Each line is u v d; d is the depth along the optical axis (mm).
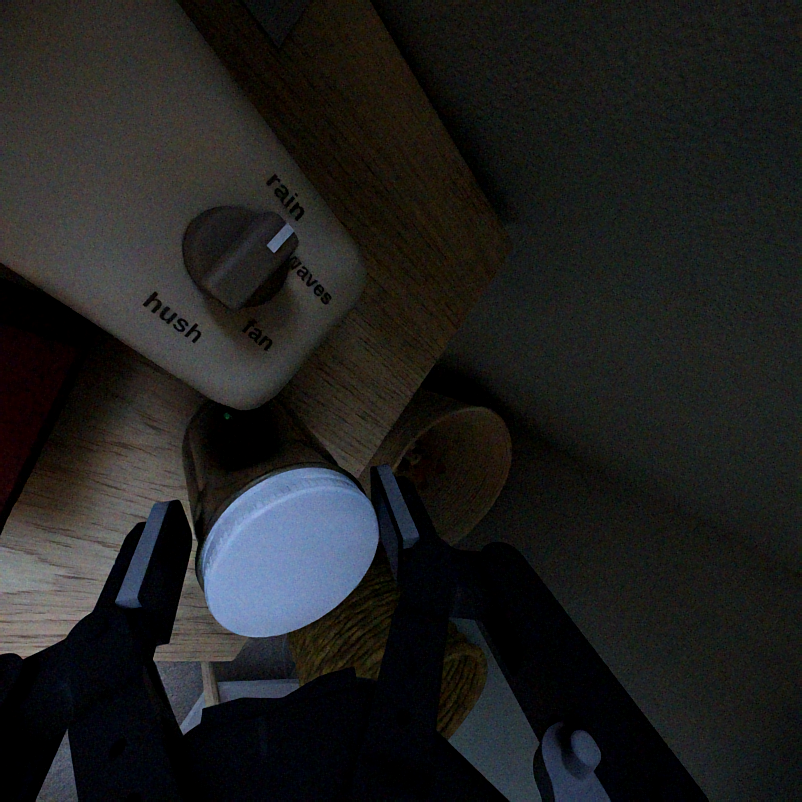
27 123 73
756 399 281
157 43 78
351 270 120
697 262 205
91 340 125
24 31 69
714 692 648
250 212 85
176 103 83
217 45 146
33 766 79
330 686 76
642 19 130
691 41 127
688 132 152
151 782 59
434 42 185
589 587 834
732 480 454
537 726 84
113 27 74
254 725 70
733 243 182
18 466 119
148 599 95
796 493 379
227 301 78
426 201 217
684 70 135
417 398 894
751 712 613
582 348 385
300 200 105
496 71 178
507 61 171
